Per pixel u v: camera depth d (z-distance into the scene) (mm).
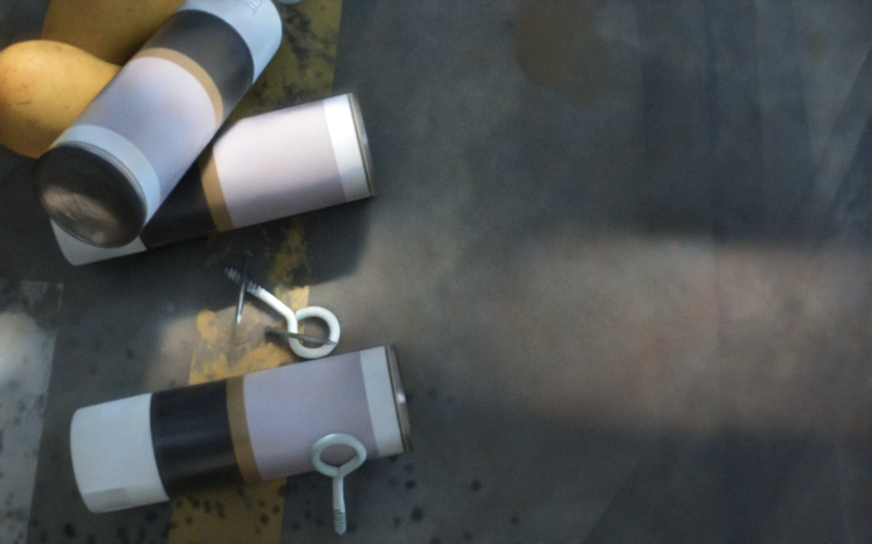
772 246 834
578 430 816
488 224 839
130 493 762
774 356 822
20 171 850
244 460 758
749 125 847
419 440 817
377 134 850
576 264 834
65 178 702
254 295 830
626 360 823
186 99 731
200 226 795
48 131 762
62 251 790
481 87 854
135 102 709
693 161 844
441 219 840
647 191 841
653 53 856
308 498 812
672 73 854
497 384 822
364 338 828
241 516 811
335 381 762
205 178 781
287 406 757
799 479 809
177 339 830
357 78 857
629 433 816
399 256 837
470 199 842
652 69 855
